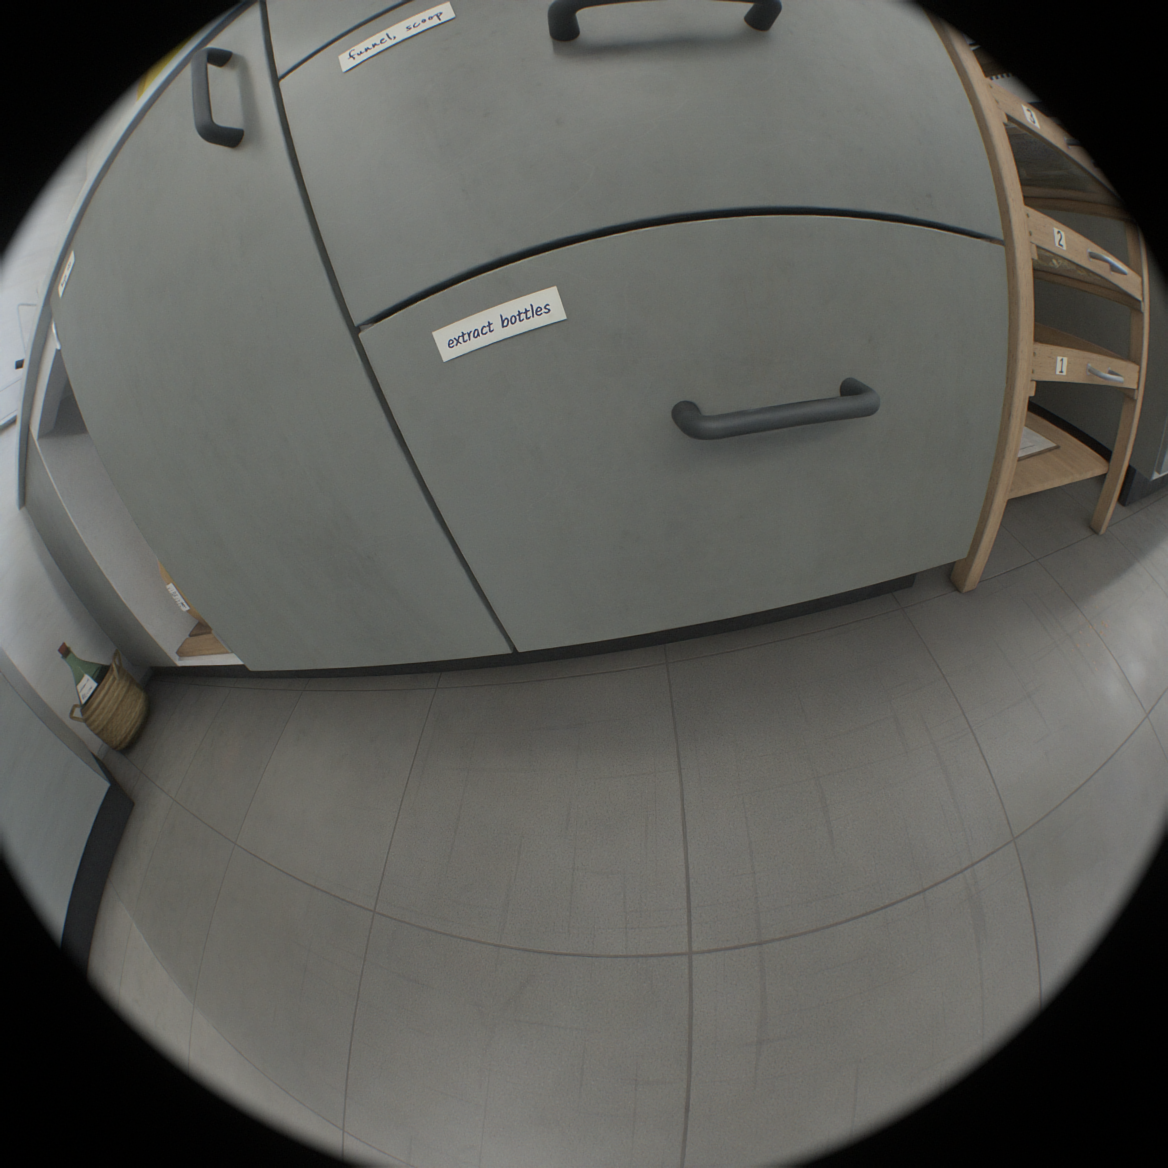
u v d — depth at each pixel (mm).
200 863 293
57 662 444
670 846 287
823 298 183
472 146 138
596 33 80
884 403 218
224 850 321
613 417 249
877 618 400
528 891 279
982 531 307
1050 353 160
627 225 177
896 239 143
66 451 321
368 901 277
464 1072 114
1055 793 127
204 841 330
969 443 221
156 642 579
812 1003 122
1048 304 304
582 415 249
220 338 199
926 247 138
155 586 594
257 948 198
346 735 489
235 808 390
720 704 394
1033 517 381
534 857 308
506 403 246
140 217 96
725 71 92
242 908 244
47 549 442
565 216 170
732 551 309
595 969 204
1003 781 180
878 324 185
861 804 249
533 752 411
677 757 360
